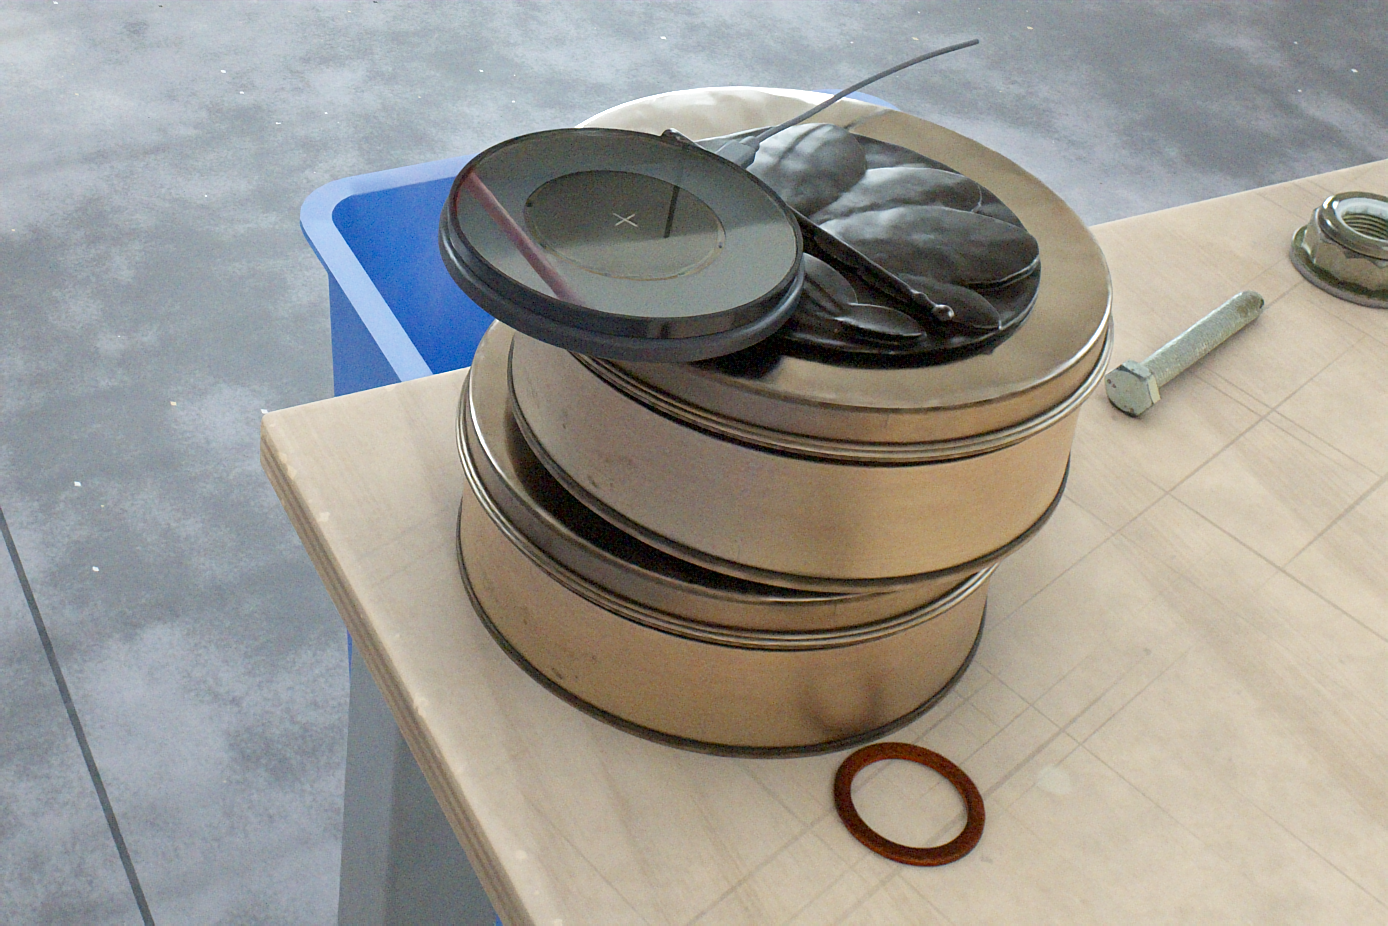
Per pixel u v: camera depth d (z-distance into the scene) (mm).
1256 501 552
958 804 462
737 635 451
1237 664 502
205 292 1930
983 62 2371
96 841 1411
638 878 440
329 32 2345
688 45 2366
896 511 432
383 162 2129
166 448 1747
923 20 2447
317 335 1885
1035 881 445
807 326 435
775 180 481
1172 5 2513
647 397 432
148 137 2144
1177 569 528
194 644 1565
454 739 469
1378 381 598
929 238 463
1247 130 2278
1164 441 570
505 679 485
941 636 474
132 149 2123
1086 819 460
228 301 1920
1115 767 473
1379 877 451
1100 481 555
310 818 1437
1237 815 463
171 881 1388
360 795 595
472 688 482
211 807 1440
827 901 438
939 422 422
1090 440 569
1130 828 459
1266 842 458
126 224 2013
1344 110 2326
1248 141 2259
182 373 1830
